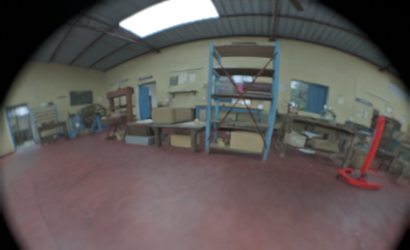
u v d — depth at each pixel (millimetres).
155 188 972
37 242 235
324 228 544
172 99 4121
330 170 1344
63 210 551
